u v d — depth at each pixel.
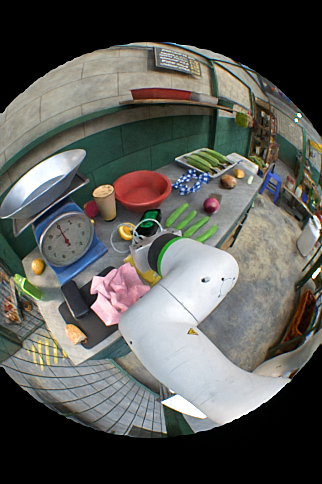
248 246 1.666
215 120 1.087
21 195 0.387
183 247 0.305
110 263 0.608
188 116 0.934
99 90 0.426
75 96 0.372
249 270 1.489
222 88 0.831
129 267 0.586
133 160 0.909
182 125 0.968
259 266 1.505
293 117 1.289
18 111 0.155
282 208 2.097
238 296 1.338
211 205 0.699
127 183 0.827
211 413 0.058
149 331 0.206
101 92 0.445
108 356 0.584
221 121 1.236
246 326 1.142
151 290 0.267
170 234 0.388
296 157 2.850
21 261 0.619
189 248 0.294
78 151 0.426
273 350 0.865
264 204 2.119
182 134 1.034
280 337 0.939
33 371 0.669
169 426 0.155
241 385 0.087
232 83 0.786
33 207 0.309
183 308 0.226
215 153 1.025
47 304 0.495
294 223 1.893
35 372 0.674
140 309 0.241
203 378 0.126
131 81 0.471
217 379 0.117
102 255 0.629
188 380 0.131
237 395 0.070
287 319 1.049
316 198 1.292
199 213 0.751
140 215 0.748
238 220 0.843
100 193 0.621
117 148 0.775
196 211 0.758
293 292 1.231
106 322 0.468
